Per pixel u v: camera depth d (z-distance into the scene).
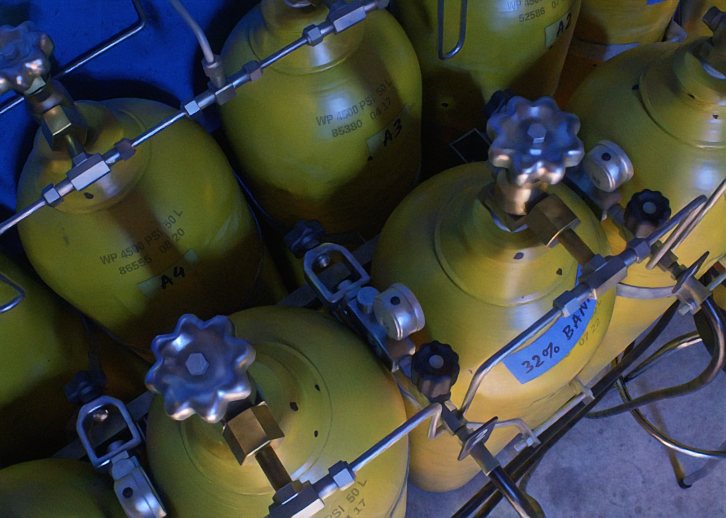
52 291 0.732
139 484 0.471
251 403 0.410
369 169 0.704
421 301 0.549
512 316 0.523
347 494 0.496
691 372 1.685
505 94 0.662
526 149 0.405
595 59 0.932
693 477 1.489
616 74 0.626
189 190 0.620
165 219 0.605
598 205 0.597
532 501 0.729
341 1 0.537
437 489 1.512
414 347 0.556
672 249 0.582
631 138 0.594
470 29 0.706
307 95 0.633
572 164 0.408
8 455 0.700
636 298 0.746
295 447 0.470
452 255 0.529
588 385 1.693
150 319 0.681
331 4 0.542
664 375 1.688
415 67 0.696
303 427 0.474
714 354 0.581
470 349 0.538
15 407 0.641
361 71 0.639
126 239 0.593
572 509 1.572
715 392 1.659
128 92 0.792
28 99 0.501
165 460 0.507
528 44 0.719
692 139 0.567
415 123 0.725
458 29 0.711
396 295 0.519
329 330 0.554
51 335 0.682
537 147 0.405
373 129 0.663
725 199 0.581
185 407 0.350
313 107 0.636
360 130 0.656
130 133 0.595
